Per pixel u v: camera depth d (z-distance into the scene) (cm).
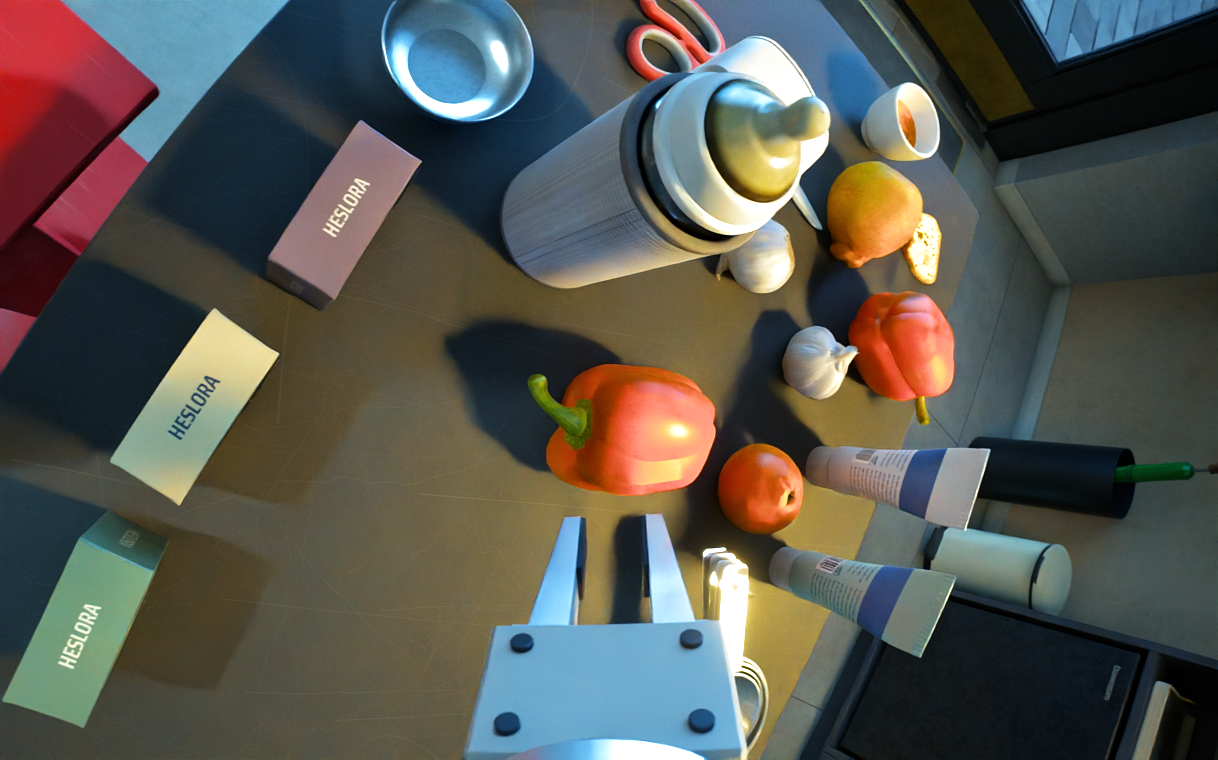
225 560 30.3
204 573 29.9
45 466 26.4
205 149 29.4
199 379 24.8
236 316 30.5
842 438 50.2
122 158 89.8
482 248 36.4
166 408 24.2
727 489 41.8
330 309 32.7
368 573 33.7
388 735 34.2
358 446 33.5
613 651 16.2
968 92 189.6
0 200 30.3
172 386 24.3
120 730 27.7
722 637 16.4
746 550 45.8
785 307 47.0
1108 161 167.2
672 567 22.2
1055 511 182.0
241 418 30.7
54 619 22.0
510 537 37.5
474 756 13.5
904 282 53.8
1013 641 131.5
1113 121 165.5
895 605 38.0
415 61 33.8
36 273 64.9
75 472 27.0
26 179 30.9
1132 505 163.0
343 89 32.5
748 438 45.6
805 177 48.0
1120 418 178.8
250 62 30.2
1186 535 147.2
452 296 35.7
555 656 16.2
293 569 31.9
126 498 28.1
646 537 24.1
